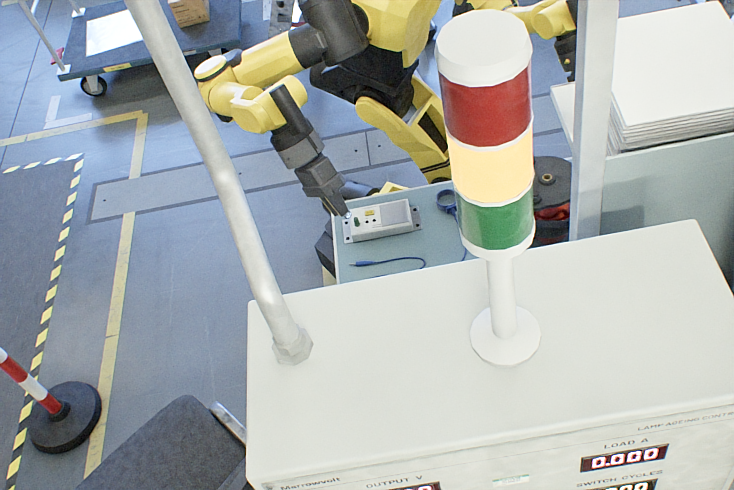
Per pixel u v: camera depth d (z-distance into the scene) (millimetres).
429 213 1870
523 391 696
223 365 2622
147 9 585
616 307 734
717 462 766
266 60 1646
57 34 4145
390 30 1706
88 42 3677
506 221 556
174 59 624
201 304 2805
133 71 3804
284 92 1423
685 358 689
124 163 3377
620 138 898
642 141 883
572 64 1737
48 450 2510
